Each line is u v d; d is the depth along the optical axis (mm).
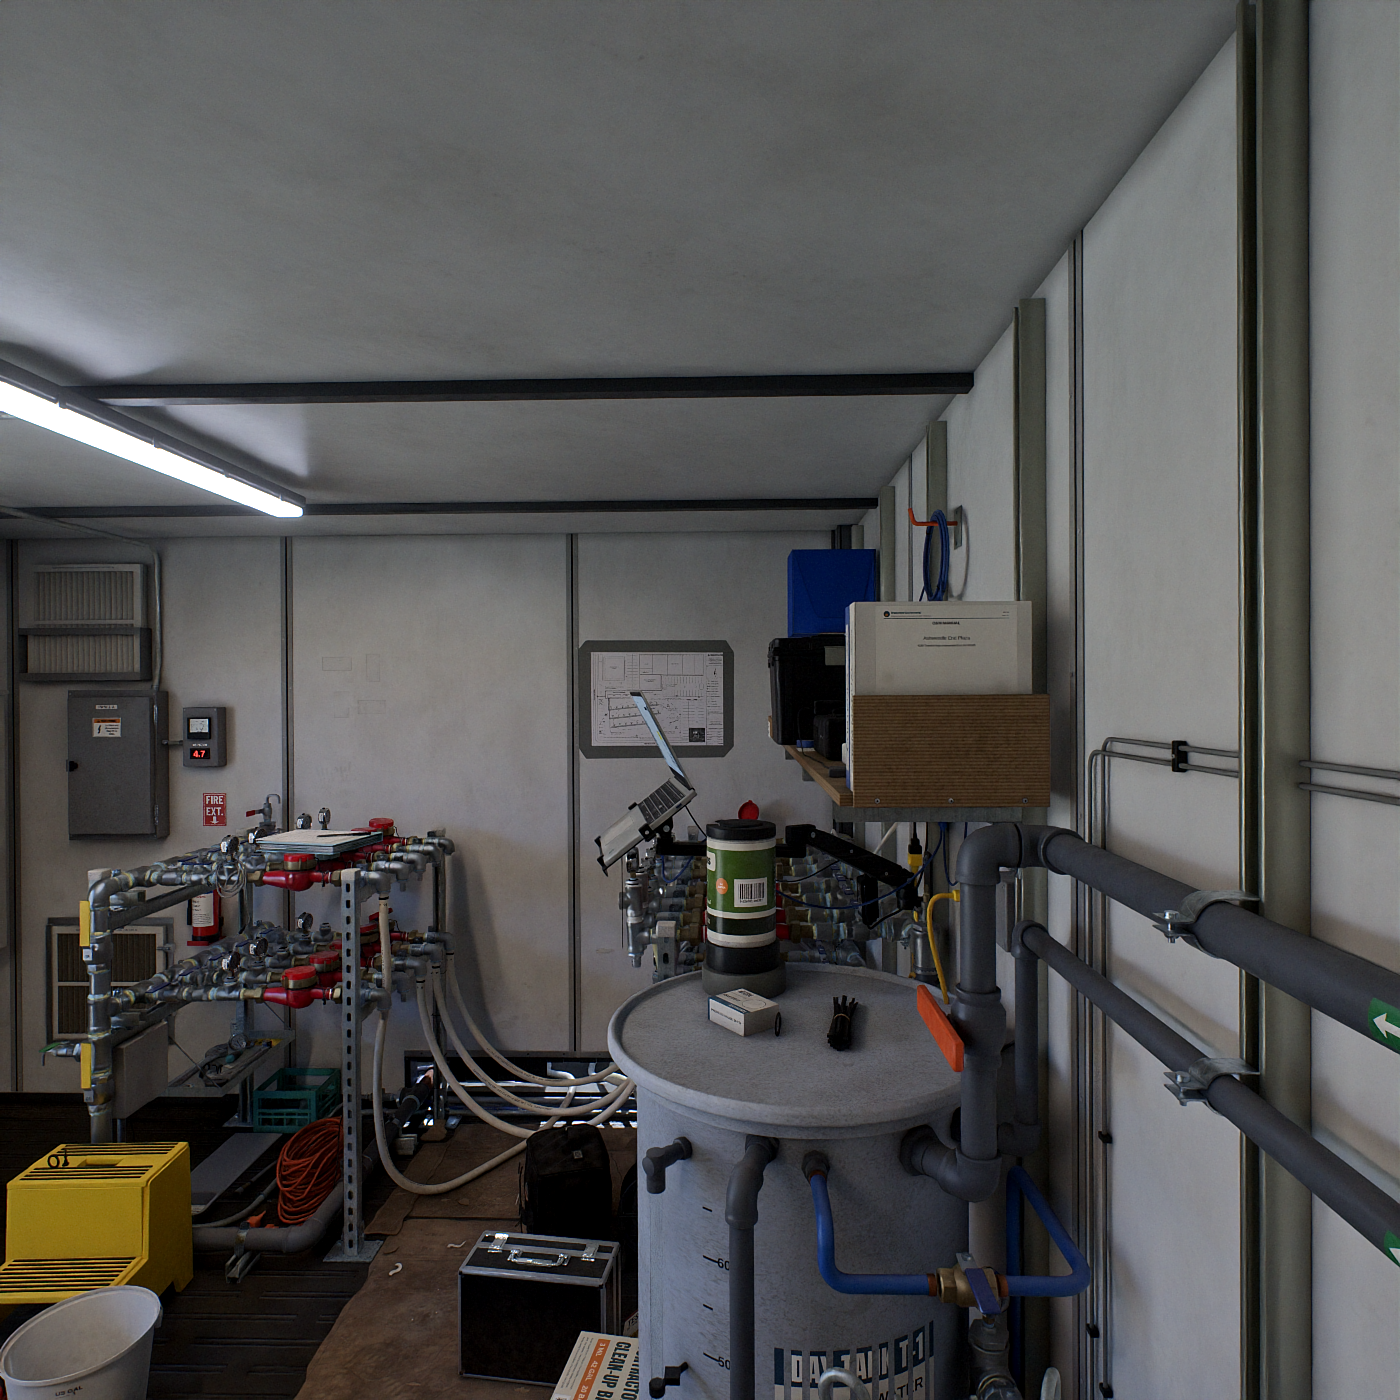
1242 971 829
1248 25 822
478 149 1096
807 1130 1274
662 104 1014
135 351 1735
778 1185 1301
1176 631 1030
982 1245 1847
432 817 3781
